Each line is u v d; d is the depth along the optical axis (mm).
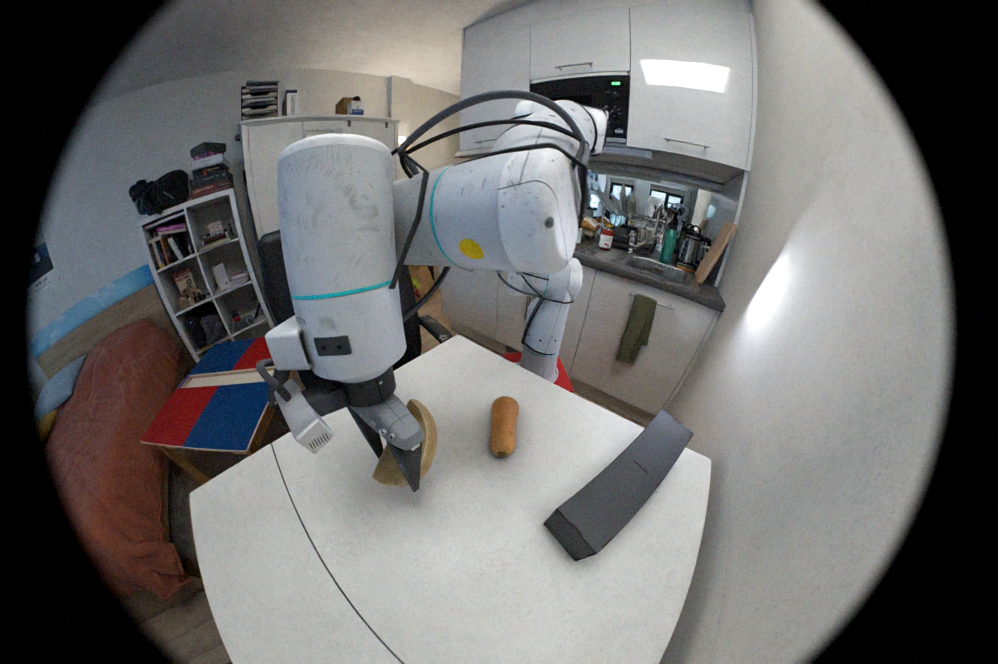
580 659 124
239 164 1084
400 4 625
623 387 1239
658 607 165
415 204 176
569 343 1373
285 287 639
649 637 128
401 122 1957
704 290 853
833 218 149
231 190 957
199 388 653
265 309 1483
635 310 985
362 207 142
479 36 956
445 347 726
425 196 170
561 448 443
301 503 294
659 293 932
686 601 174
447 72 1669
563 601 204
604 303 1135
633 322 1006
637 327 1003
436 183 165
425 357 681
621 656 115
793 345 257
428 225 176
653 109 723
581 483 375
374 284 168
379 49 1089
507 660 134
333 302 150
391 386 226
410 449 214
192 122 590
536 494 362
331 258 140
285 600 146
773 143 343
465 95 1266
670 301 910
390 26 828
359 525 288
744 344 482
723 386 534
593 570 240
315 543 242
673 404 1003
